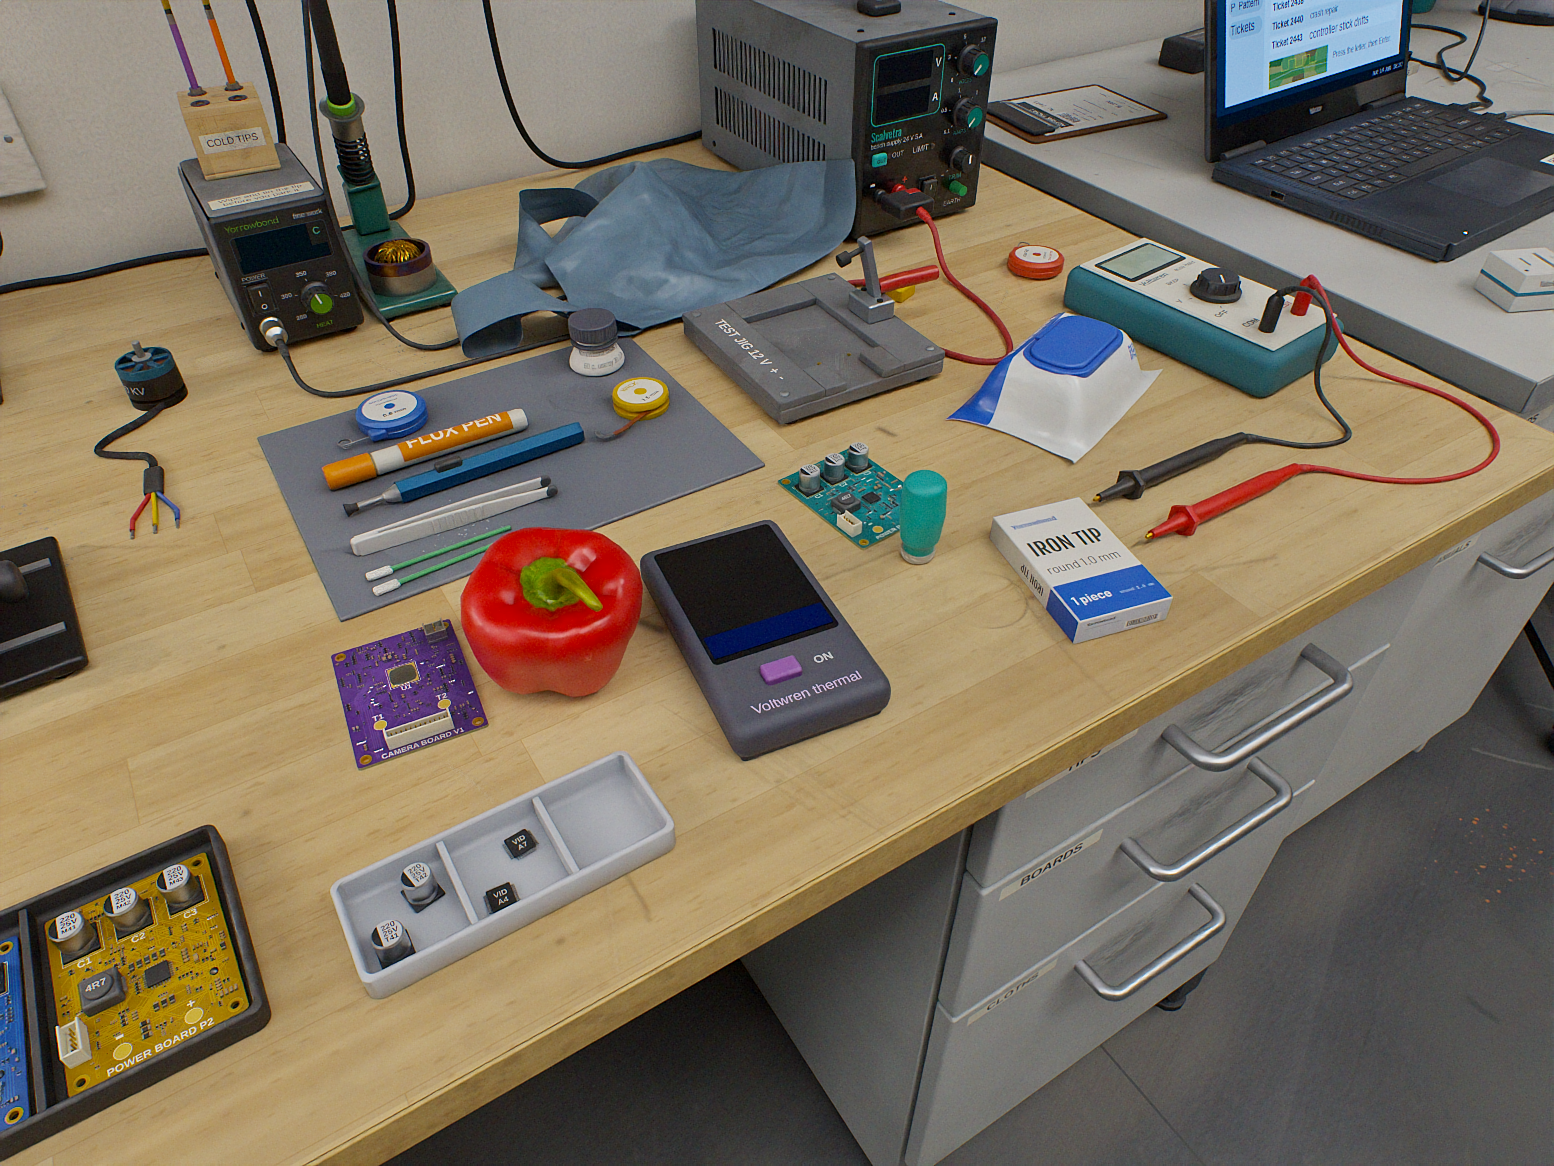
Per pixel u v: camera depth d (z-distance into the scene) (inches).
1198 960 40.79
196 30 31.78
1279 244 34.62
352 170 33.32
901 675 20.27
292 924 16.40
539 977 15.72
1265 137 39.65
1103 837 26.64
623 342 29.81
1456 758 56.22
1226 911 38.59
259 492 24.82
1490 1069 43.99
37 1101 13.97
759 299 30.10
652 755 18.85
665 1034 45.35
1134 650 20.72
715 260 33.29
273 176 28.79
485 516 23.74
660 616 21.55
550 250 32.98
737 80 37.19
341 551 22.99
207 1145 13.98
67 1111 13.92
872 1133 38.70
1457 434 26.27
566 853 16.69
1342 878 50.82
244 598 22.05
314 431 26.53
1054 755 19.07
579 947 16.07
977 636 21.05
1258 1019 45.65
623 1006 15.81
